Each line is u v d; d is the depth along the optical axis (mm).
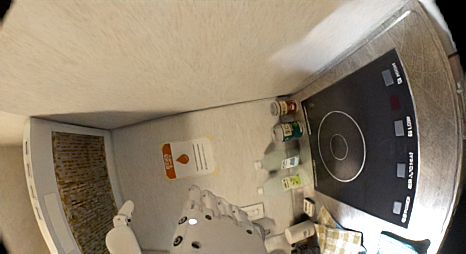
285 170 578
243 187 569
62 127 292
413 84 93
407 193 108
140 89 296
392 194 146
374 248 154
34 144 172
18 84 71
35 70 85
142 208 550
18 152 278
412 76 91
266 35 198
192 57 231
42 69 96
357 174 258
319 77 360
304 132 512
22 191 247
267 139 587
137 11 108
